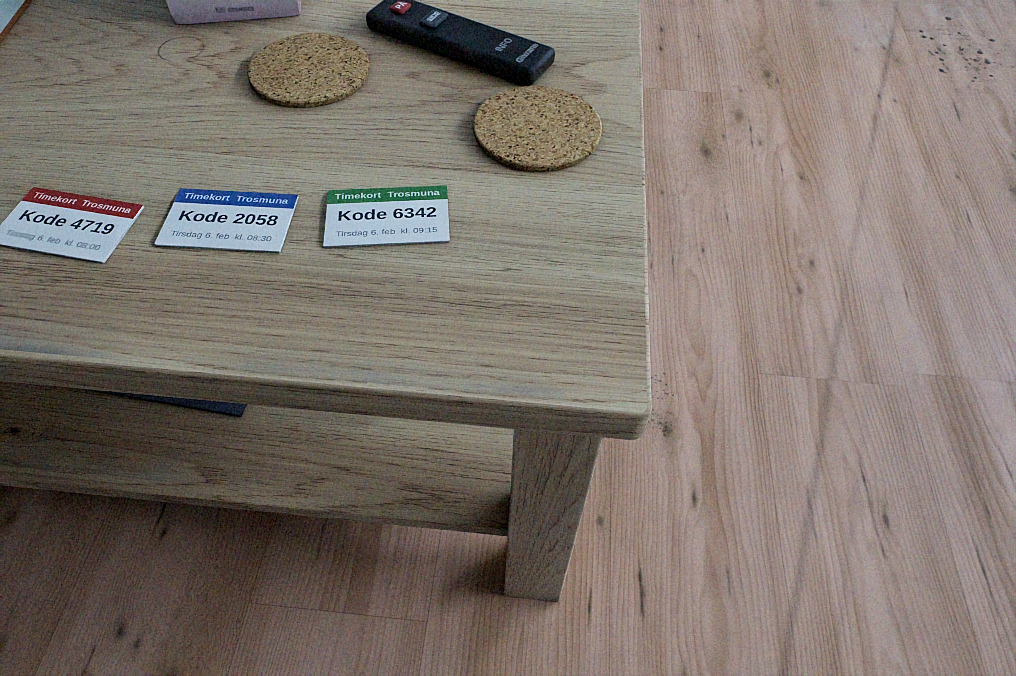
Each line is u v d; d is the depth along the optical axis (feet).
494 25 2.137
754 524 2.720
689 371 3.125
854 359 3.174
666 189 3.804
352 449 2.371
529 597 2.523
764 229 3.639
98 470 2.315
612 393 1.387
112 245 1.586
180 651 2.430
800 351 3.196
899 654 2.454
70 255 1.567
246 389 1.420
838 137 4.076
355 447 2.375
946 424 2.987
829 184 3.843
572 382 1.401
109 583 2.559
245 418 2.434
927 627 2.507
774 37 4.665
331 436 2.398
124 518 2.701
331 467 2.332
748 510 2.753
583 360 1.431
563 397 1.380
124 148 1.789
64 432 2.394
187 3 2.065
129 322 1.472
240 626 2.479
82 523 2.688
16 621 2.479
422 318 1.488
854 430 2.964
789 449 2.909
